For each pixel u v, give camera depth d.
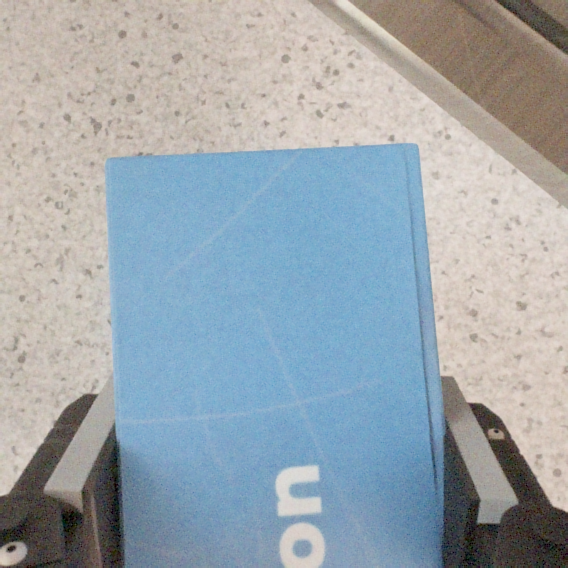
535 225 0.186
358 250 0.095
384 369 0.093
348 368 0.093
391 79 0.194
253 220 0.095
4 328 0.197
